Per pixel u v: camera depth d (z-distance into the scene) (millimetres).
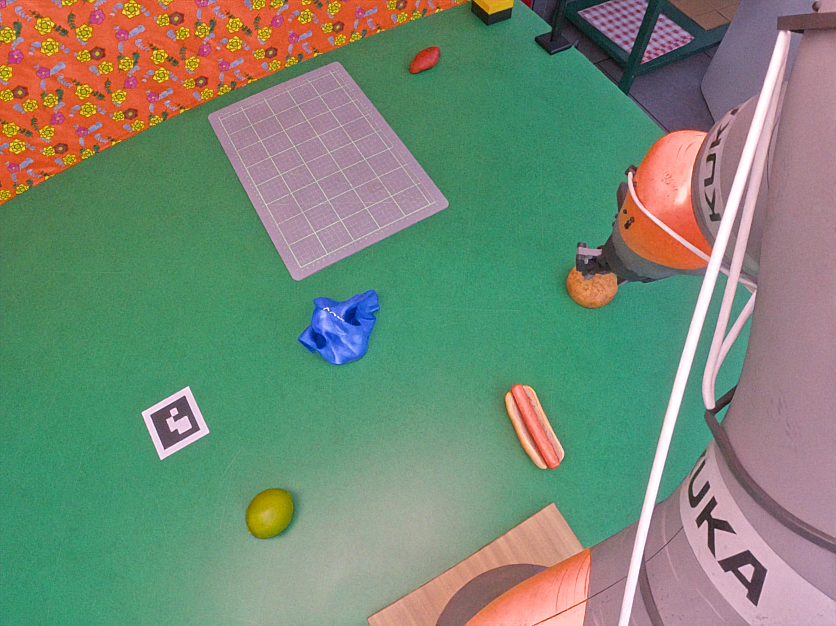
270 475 759
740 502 200
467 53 1138
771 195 182
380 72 1109
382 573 705
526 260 914
